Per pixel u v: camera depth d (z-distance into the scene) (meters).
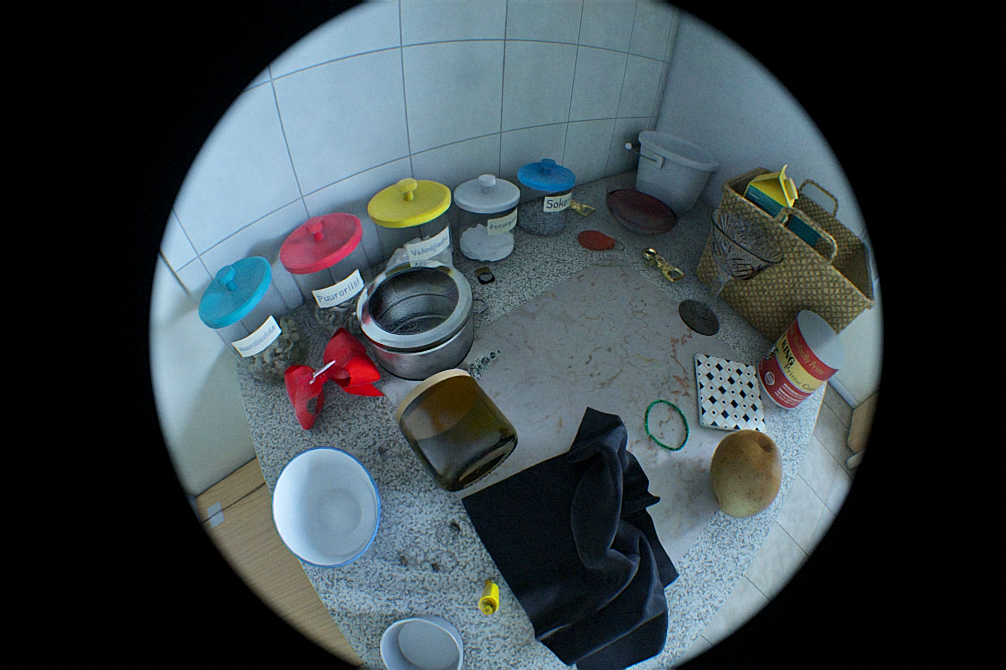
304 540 0.213
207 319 0.228
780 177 0.310
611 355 0.384
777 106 0.410
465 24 0.278
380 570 0.227
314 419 0.290
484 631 0.202
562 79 0.427
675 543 0.251
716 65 0.455
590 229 0.546
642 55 0.471
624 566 0.216
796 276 0.330
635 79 0.513
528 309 0.421
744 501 0.223
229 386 0.386
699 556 0.241
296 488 0.240
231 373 0.378
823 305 0.310
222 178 0.226
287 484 0.232
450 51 0.299
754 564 0.881
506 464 0.300
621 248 0.519
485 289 0.441
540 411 0.336
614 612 0.201
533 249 0.500
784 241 0.324
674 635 0.192
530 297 0.436
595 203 0.607
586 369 0.371
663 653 0.181
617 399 0.349
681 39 0.469
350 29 0.209
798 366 0.302
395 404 0.330
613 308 0.431
